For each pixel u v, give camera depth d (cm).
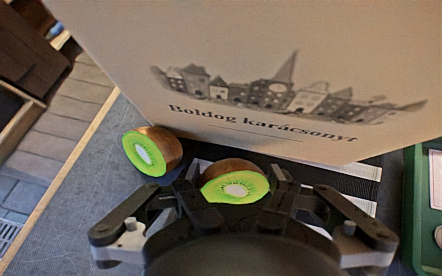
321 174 22.3
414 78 8.4
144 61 10.9
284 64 9.1
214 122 17.4
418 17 6.1
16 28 97.2
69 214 21.2
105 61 11.4
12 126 109.4
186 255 6.8
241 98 12.6
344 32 7.0
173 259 6.9
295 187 15.1
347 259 10.2
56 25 120.0
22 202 107.5
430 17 6.0
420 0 5.7
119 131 24.3
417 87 8.9
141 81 13.0
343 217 12.1
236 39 8.2
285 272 5.9
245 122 16.1
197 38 8.6
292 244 7.1
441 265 19.4
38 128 121.1
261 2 6.6
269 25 7.3
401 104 10.2
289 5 6.5
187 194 13.3
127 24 8.6
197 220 10.5
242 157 22.9
